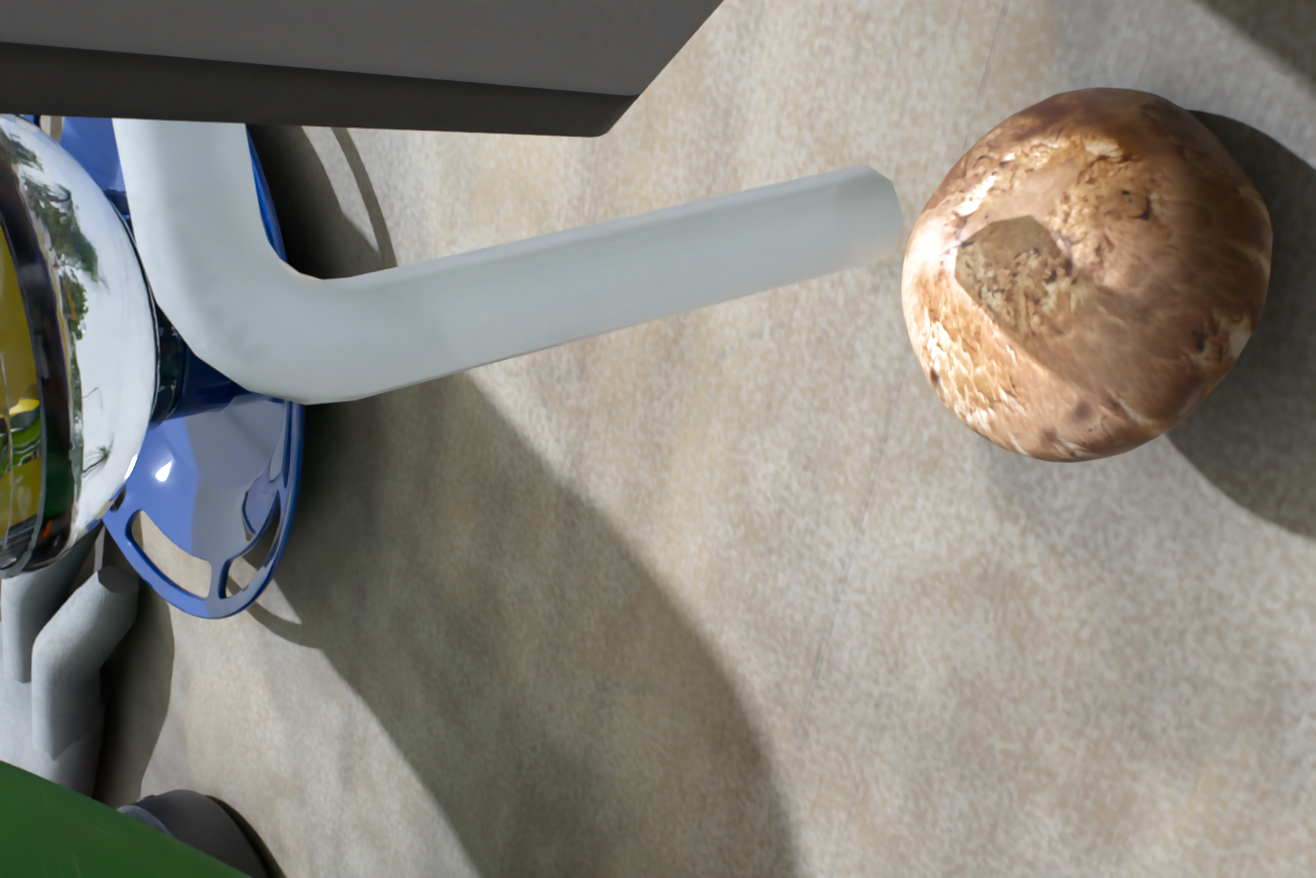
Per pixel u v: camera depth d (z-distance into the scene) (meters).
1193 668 0.254
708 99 0.310
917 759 0.301
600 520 0.359
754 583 0.325
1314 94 0.223
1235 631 0.247
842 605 0.308
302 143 0.423
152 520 0.497
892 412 0.290
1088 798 0.273
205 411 0.465
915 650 0.296
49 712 0.568
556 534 0.372
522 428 0.374
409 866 0.452
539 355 0.364
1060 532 0.268
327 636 0.462
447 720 0.422
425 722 0.431
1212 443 0.244
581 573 0.367
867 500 0.298
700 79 0.310
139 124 0.160
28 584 0.558
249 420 0.458
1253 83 0.229
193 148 0.161
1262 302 0.217
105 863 0.268
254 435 0.457
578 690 0.377
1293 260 0.229
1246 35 0.228
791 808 0.329
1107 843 0.272
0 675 0.598
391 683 0.440
